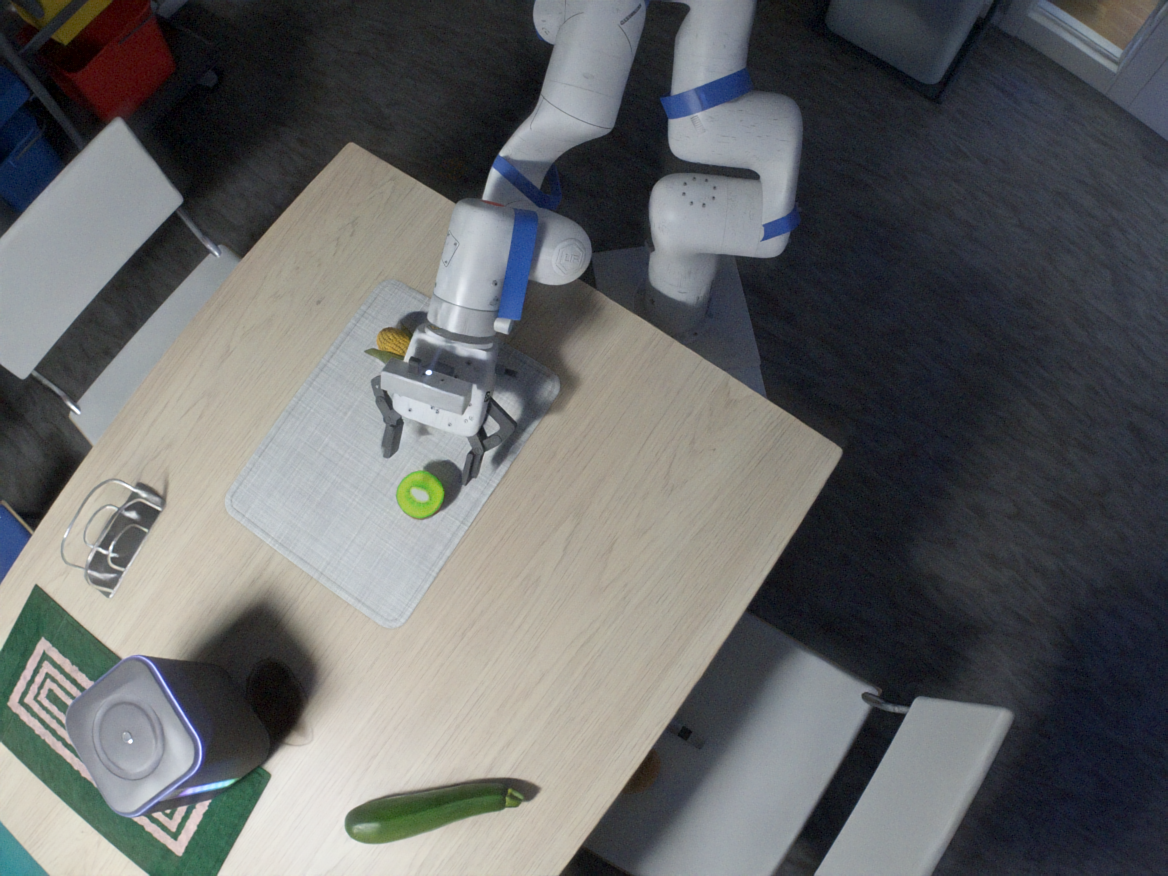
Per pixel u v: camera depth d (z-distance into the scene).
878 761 1.581
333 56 2.111
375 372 1.036
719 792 1.146
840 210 1.961
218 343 1.051
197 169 2.003
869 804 0.973
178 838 0.856
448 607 0.952
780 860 1.115
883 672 1.637
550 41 0.889
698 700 1.187
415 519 0.981
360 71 2.091
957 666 1.638
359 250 1.091
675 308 1.166
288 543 0.970
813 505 1.744
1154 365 1.849
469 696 0.922
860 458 1.775
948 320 1.876
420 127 2.030
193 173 1.999
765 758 1.161
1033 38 2.130
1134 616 1.660
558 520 0.984
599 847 1.121
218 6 2.192
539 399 1.026
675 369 1.041
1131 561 1.699
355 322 1.057
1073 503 1.743
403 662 0.933
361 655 0.934
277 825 0.870
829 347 1.852
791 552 1.714
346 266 1.084
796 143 0.922
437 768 0.896
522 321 1.060
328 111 2.051
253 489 0.990
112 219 1.170
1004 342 1.861
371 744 0.903
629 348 1.049
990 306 1.889
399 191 1.119
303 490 0.990
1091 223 1.971
